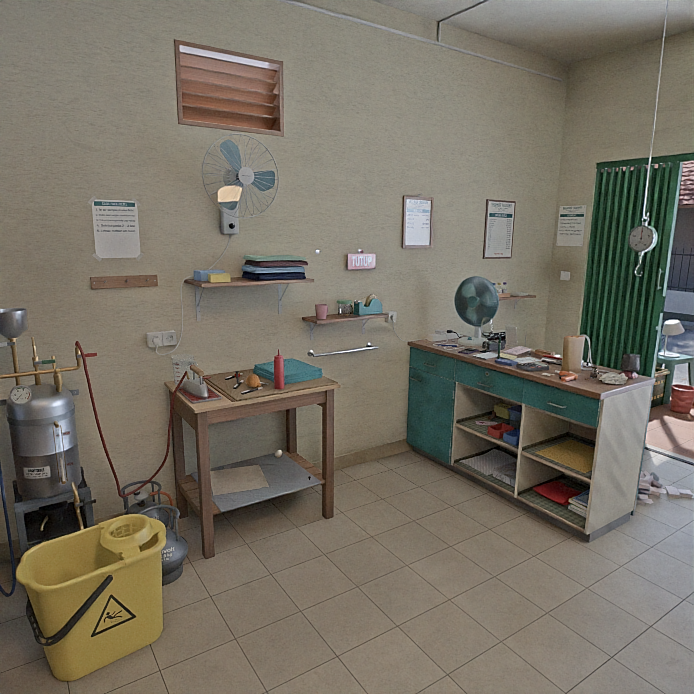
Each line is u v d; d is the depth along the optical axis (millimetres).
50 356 2509
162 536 2045
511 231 4152
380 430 3783
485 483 3377
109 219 2540
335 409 3523
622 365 2832
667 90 3595
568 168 4294
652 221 3812
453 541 2790
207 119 2808
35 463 2216
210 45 2650
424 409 3702
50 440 2224
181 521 2945
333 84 3073
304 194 3101
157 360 2800
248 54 2760
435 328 3900
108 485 2776
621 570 2553
